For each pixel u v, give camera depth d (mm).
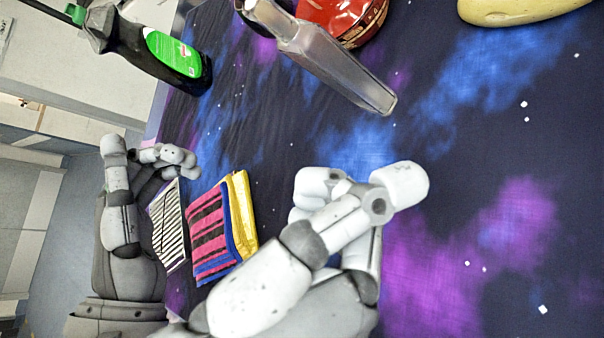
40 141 3463
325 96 460
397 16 407
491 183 291
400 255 332
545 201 262
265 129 538
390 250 340
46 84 1547
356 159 398
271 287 92
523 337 252
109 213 225
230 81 655
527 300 255
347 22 448
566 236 249
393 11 413
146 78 1894
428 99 352
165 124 830
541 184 267
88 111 1674
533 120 281
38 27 1526
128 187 236
